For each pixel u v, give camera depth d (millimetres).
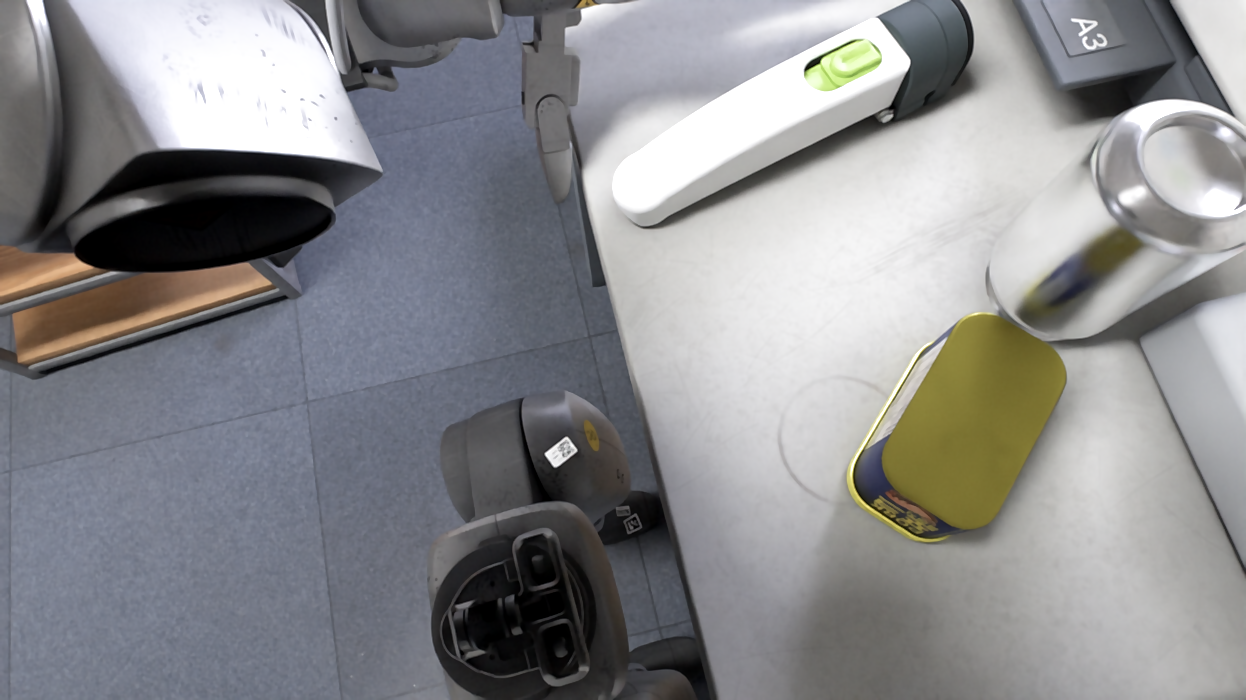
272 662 1169
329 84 186
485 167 1427
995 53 420
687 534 343
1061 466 351
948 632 330
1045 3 377
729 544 342
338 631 1182
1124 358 366
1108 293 303
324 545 1221
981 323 319
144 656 1173
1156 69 370
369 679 1161
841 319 373
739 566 339
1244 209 262
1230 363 315
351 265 1369
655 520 1213
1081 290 309
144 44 152
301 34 191
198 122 149
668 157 367
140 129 142
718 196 394
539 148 383
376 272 1365
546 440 551
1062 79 365
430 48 335
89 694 1157
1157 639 328
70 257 1097
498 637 381
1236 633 329
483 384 1300
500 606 384
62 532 1231
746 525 344
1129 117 278
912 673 325
